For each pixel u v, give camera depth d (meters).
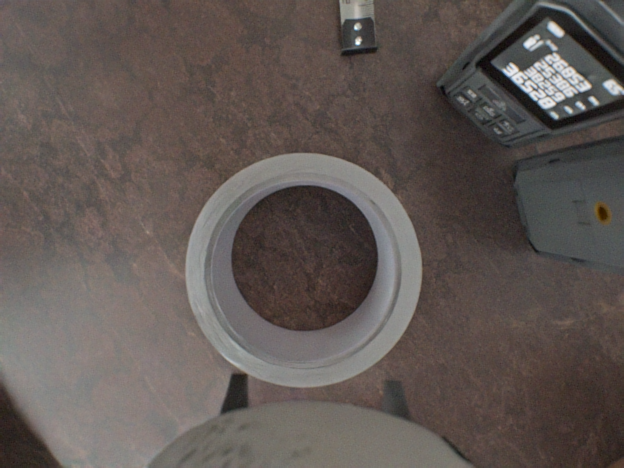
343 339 0.208
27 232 0.234
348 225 0.235
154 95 0.229
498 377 0.241
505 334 0.240
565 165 0.179
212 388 0.241
